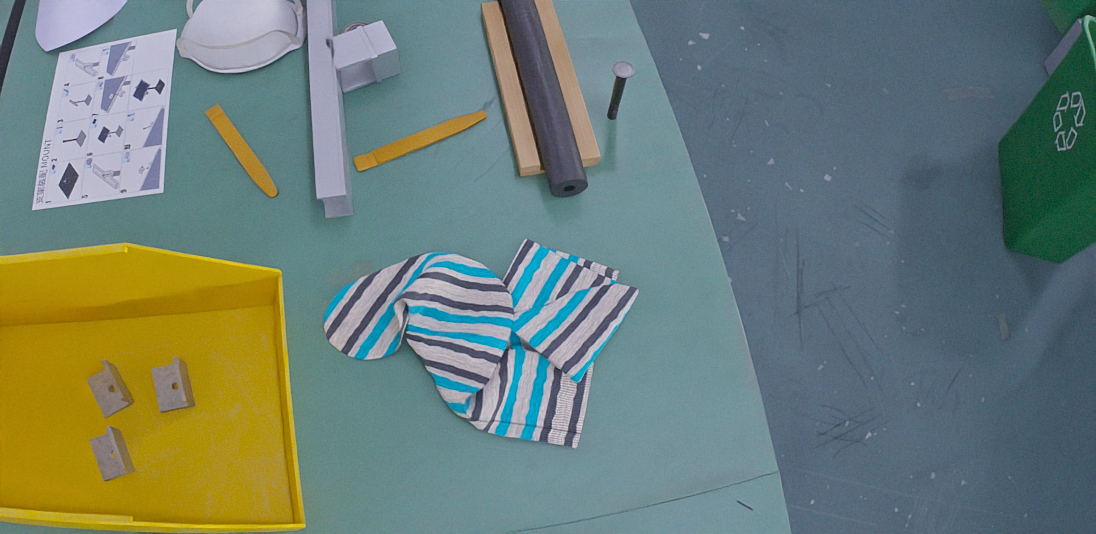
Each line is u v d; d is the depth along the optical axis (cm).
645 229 61.9
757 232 143.6
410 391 55.6
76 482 51.1
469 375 54.9
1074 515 97.3
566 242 61.7
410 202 64.4
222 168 67.2
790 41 169.7
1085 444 106.0
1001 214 140.1
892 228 141.3
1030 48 166.5
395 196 64.8
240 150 67.7
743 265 140.0
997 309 128.0
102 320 59.1
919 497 109.2
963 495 107.3
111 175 67.4
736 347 55.7
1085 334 120.4
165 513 50.0
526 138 65.4
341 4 77.2
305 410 55.0
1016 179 135.9
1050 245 126.1
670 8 176.4
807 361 128.0
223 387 55.8
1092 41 112.9
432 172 65.9
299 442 53.6
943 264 135.4
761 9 175.5
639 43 72.5
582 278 59.3
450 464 52.3
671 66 166.9
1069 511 98.2
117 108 71.7
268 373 56.4
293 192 65.5
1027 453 108.8
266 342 57.8
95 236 64.0
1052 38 168.4
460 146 67.2
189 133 69.5
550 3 73.7
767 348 130.4
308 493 51.4
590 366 55.6
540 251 60.6
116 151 68.8
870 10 174.7
